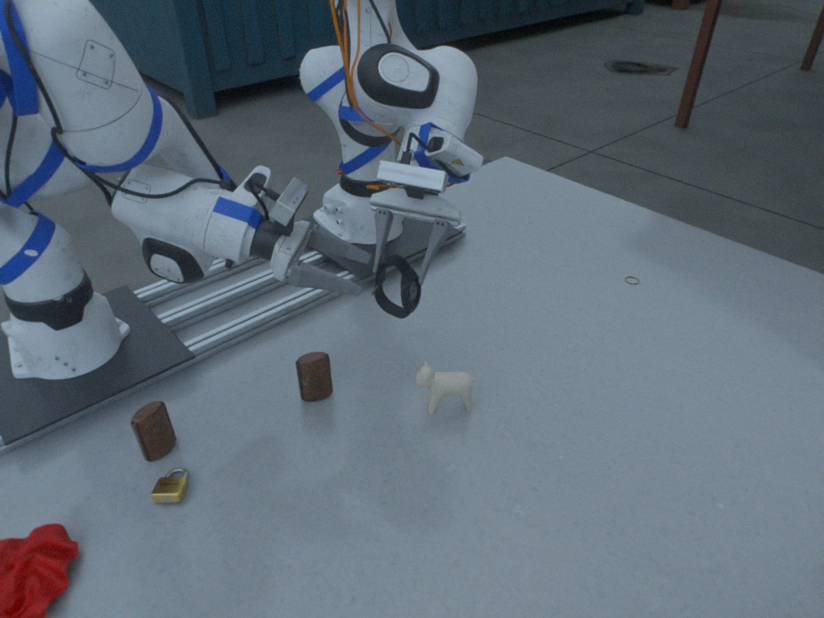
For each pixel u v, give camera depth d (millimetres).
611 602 727
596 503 840
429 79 825
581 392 1018
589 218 1522
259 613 714
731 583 748
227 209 773
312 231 859
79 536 794
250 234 786
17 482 863
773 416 976
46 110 612
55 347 959
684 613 717
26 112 610
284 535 797
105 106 619
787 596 735
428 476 876
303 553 777
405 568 761
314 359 949
